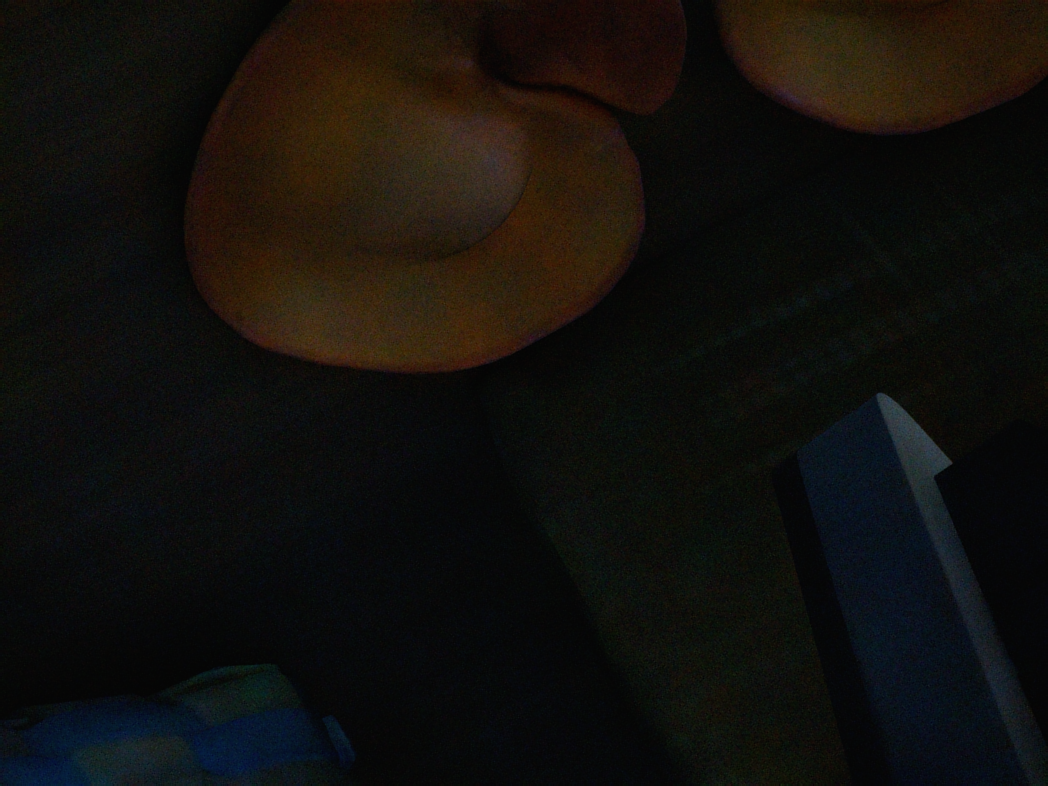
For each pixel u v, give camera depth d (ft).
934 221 0.861
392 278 0.794
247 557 0.932
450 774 1.219
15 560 0.852
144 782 0.854
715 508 0.807
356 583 0.995
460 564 1.028
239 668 0.975
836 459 0.275
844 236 0.869
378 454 0.917
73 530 0.855
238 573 0.939
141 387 0.802
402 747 1.160
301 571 0.963
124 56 0.667
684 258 0.887
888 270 0.852
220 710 0.925
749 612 0.772
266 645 1.001
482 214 0.739
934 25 0.809
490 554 1.035
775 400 0.830
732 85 0.828
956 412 0.802
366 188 0.722
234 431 0.853
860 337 0.836
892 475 0.261
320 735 0.941
